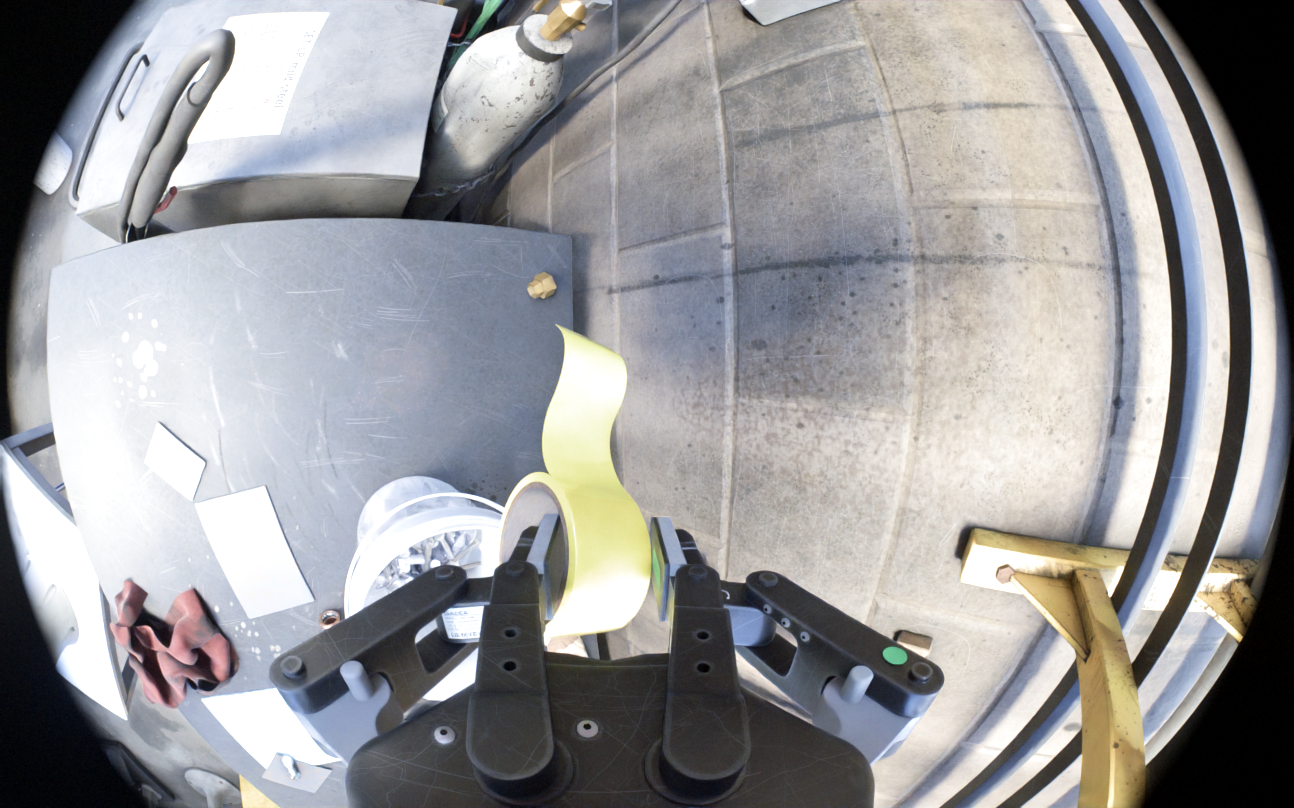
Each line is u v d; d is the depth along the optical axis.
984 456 0.232
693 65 0.378
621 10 0.446
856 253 0.299
